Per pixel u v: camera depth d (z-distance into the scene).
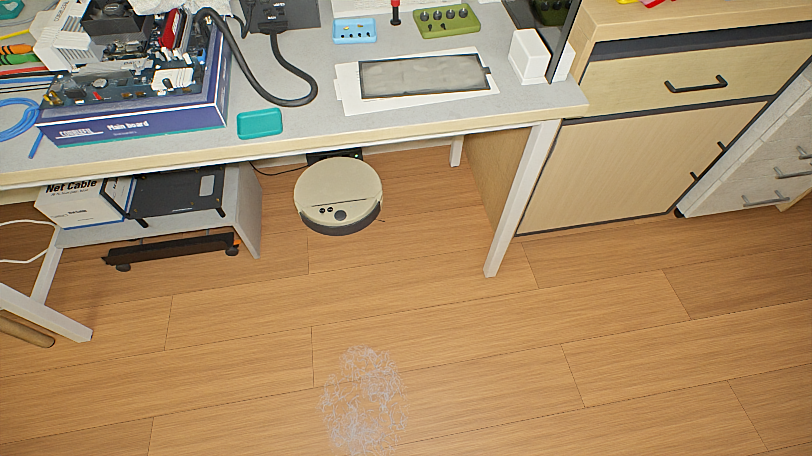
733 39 0.852
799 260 1.427
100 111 0.640
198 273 1.385
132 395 1.167
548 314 1.311
